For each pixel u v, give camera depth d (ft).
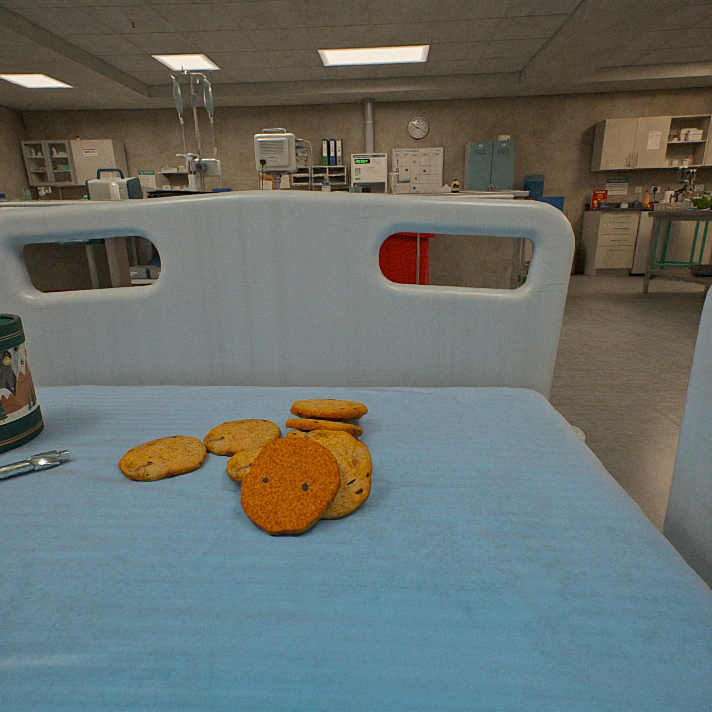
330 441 1.498
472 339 2.539
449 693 0.874
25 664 0.953
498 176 21.766
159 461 1.644
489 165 21.663
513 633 1.005
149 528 1.354
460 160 23.048
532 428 1.941
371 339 2.574
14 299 2.640
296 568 1.188
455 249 10.162
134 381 2.731
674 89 21.726
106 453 1.795
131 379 2.728
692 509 1.443
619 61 19.273
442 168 23.137
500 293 2.483
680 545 1.504
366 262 2.463
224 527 1.351
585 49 16.108
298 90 20.882
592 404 7.591
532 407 2.147
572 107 22.151
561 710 0.845
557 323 2.491
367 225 2.412
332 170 23.505
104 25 14.745
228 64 18.470
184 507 1.447
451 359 2.577
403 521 1.358
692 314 13.909
